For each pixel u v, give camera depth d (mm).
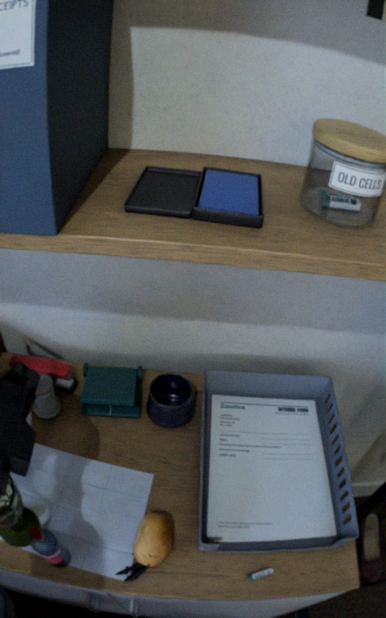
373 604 1019
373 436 1090
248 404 799
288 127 548
